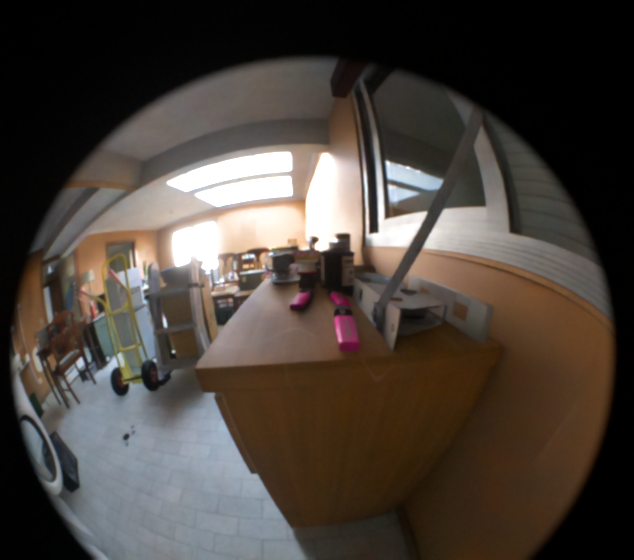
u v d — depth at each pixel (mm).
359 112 402
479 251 246
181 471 730
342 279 481
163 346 1302
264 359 201
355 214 914
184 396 1251
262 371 196
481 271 262
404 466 347
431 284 334
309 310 341
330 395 224
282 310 346
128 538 257
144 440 843
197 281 1261
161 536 374
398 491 436
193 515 536
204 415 1105
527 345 179
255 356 206
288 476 312
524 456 152
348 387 221
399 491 438
